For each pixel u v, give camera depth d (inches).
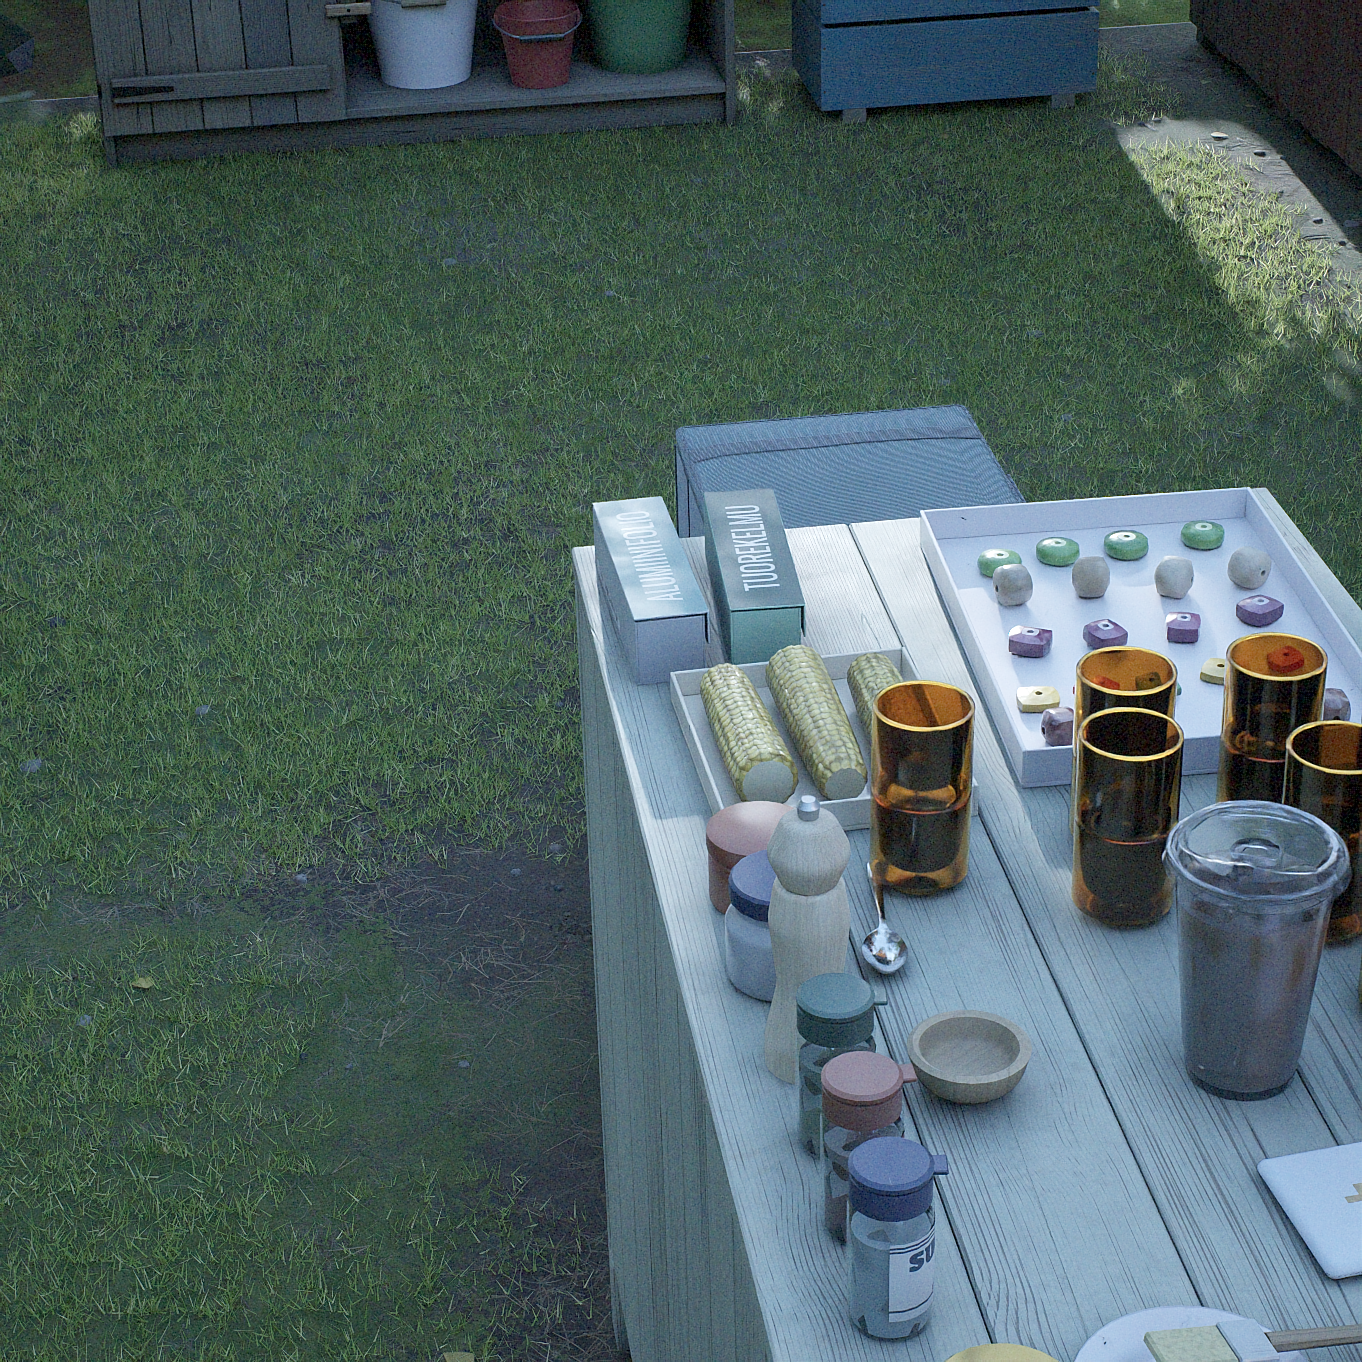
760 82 240.44
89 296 201.07
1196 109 231.77
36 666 152.19
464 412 180.89
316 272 203.01
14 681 150.74
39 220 215.55
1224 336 188.66
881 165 218.98
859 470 105.63
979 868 73.48
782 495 104.01
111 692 149.38
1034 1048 66.57
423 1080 118.81
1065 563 88.06
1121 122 228.94
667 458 172.50
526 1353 104.03
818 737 76.43
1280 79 225.67
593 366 187.10
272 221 213.77
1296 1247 60.11
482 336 191.42
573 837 135.49
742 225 210.30
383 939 128.22
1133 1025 67.26
